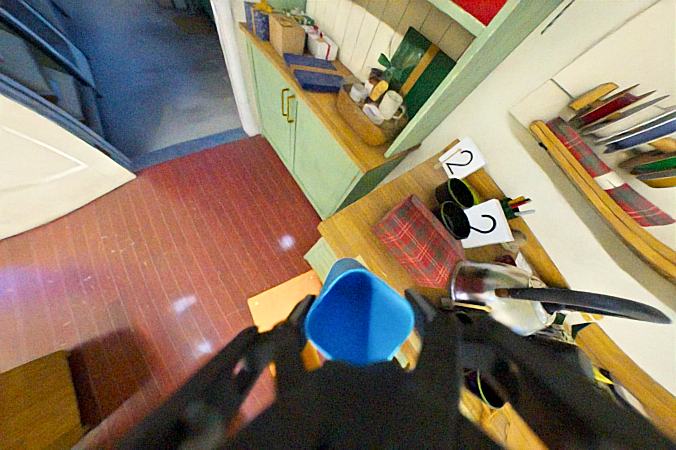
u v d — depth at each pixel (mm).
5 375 501
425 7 445
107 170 833
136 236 893
